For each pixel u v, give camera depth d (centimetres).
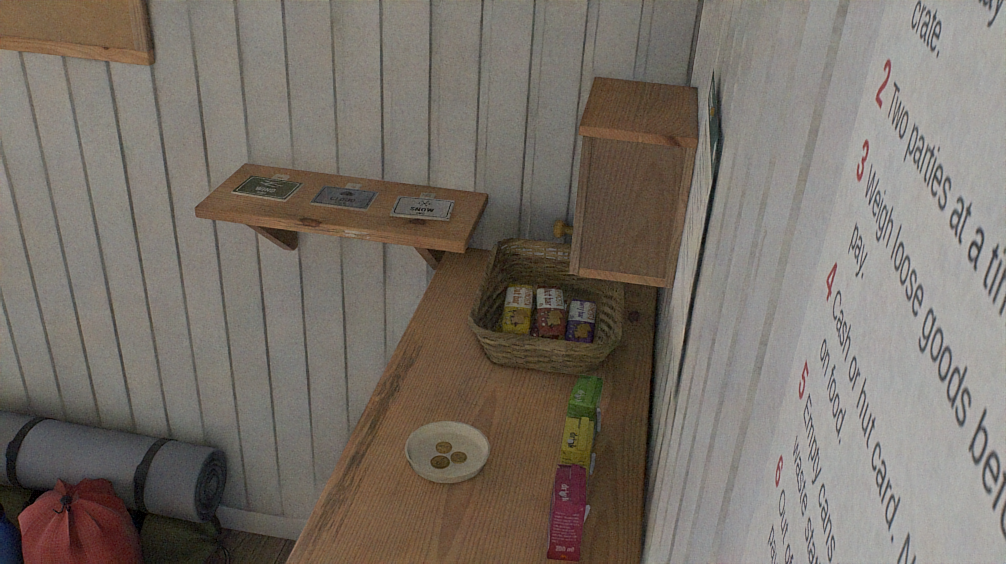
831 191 30.4
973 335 15.5
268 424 198.4
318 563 95.3
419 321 137.0
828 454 24.2
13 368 203.5
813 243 32.1
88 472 188.6
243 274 179.9
